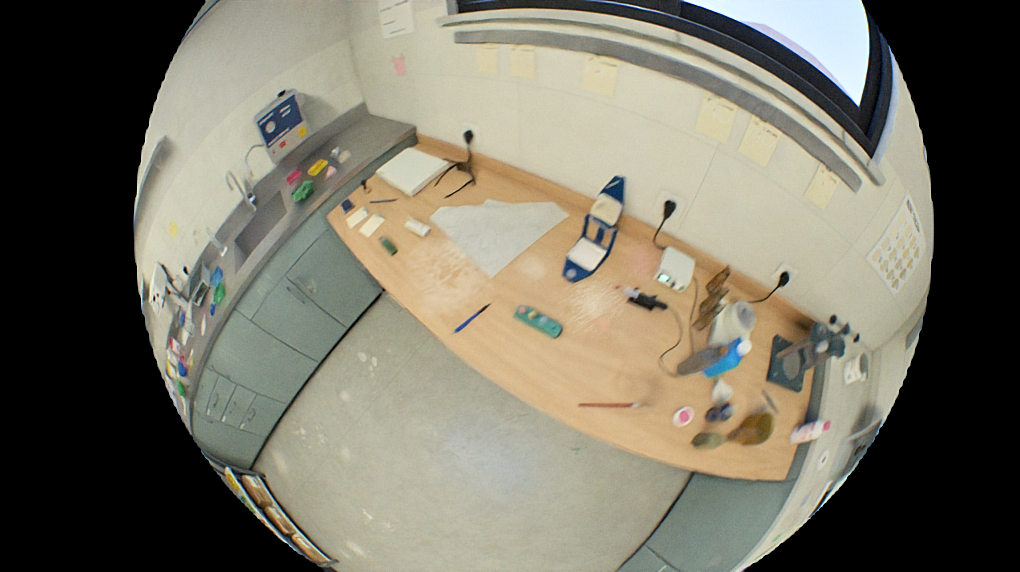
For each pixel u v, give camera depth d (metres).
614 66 0.539
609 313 0.683
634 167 0.717
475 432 1.041
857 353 0.278
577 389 0.550
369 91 1.242
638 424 0.473
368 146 1.106
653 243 0.831
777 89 0.299
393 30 0.797
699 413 0.461
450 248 0.827
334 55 0.962
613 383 0.554
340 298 1.168
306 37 0.715
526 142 0.892
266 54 0.540
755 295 0.661
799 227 0.447
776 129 0.370
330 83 1.053
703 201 0.639
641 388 0.537
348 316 1.255
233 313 0.503
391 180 1.011
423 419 1.059
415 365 1.270
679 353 0.587
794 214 0.444
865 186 0.210
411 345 1.349
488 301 0.711
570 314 0.685
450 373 1.259
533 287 0.740
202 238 0.501
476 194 0.989
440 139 1.163
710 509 0.364
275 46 0.564
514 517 0.688
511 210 0.910
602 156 0.758
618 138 0.685
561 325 0.643
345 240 0.844
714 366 0.484
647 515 0.618
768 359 0.511
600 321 0.659
